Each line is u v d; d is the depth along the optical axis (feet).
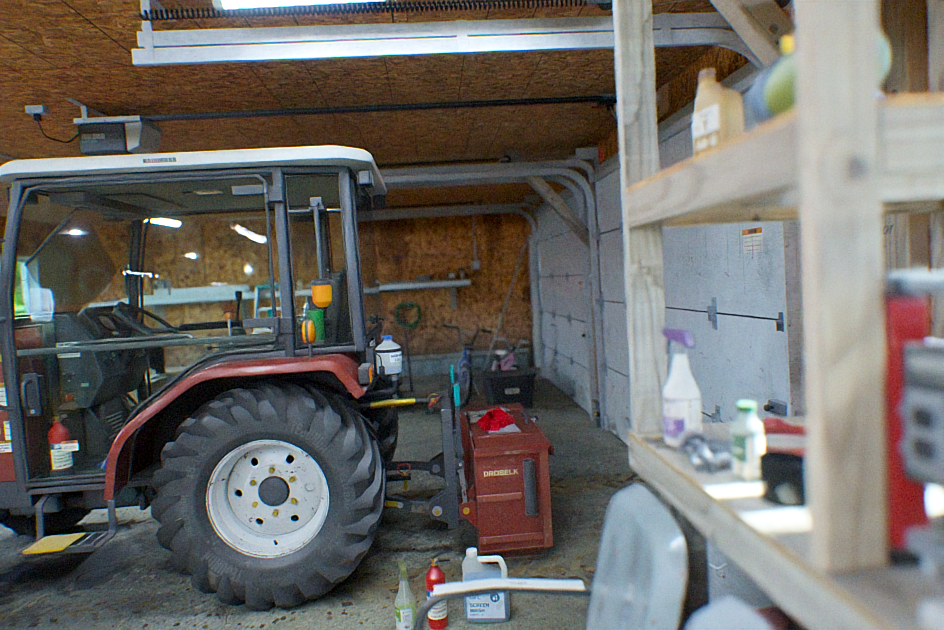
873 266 2.578
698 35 7.694
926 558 2.572
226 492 9.018
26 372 9.199
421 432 18.671
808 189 2.593
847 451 2.617
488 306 30.601
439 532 11.157
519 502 9.676
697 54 10.565
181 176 8.737
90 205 9.546
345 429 8.680
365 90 11.400
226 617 8.697
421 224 30.133
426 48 7.469
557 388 24.455
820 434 2.621
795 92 2.988
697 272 10.998
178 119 11.806
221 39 7.295
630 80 4.888
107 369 10.016
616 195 15.340
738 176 3.161
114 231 29.132
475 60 10.190
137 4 7.536
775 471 3.381
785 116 2.721
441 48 7.481
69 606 9.273
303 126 13.649
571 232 20.364
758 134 2.951
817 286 2.576
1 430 9.089
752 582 6.531
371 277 12.380
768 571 3.085
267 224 8.764
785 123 2.725
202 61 7.296
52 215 24.819
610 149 16.113
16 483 9.116
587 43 7.603
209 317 29.673
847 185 2.549
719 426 5.158
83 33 8.252
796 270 7.960
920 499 2.661
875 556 2.655
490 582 5.246
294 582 8.673
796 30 2.603
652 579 3.855
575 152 18.509
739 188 3.159
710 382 10.768
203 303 29.486
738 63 9.444
